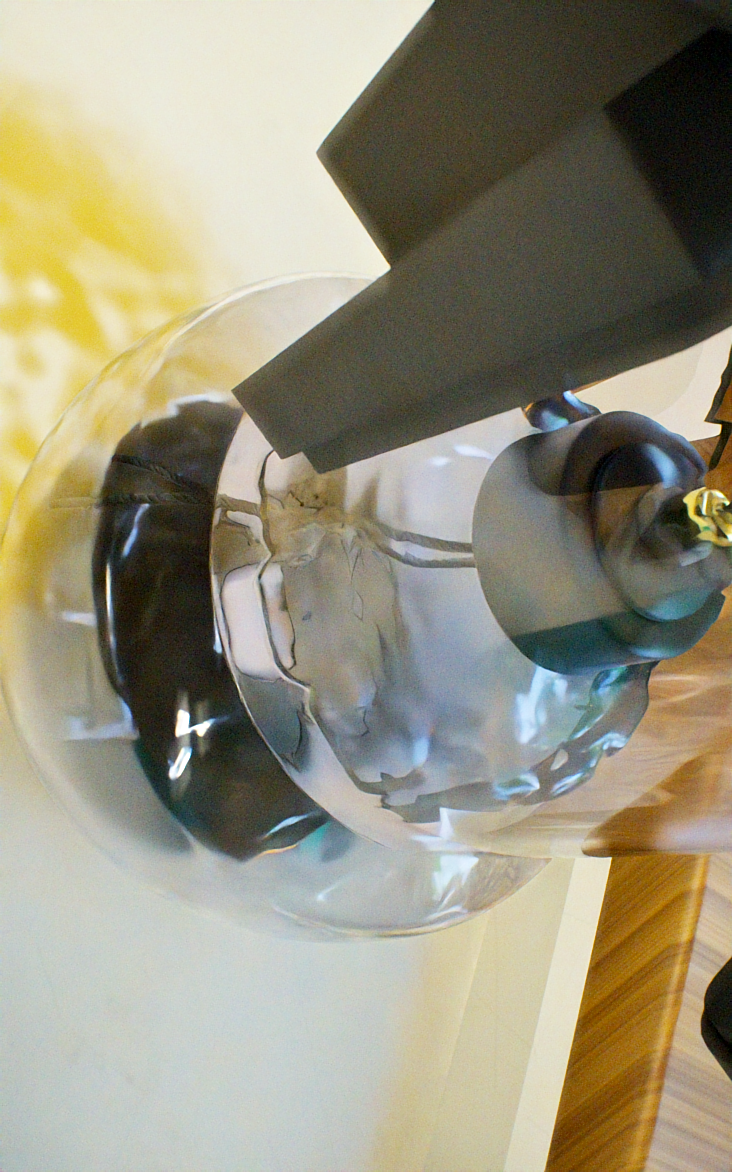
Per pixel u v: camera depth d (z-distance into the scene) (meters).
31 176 0.139
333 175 0.052
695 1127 0.184
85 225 0.143
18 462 0.133
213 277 0.155
